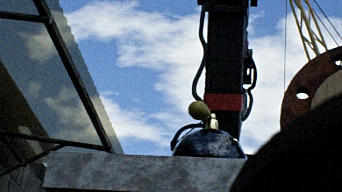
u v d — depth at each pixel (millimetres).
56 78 4048
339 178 208
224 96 985
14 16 3360
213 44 988
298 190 227
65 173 709
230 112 986
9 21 3597
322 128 215
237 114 986
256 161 253
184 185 688
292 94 889
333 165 213
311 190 220
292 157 229
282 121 874
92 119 4319
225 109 985
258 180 251
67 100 4303
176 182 690
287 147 231
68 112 4448
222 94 986
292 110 879
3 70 4110
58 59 3835
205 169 693
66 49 3670
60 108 4400
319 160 220
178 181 691
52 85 4130
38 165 5972
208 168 693
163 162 702
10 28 3664
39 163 5995
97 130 4453
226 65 986
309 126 222
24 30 3649
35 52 3845
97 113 4350
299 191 226
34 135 4734
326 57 909
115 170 704
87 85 4065
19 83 4228
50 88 4191
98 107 4275
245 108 1246
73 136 4790
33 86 4215
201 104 822
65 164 714
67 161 715
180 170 696
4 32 3689
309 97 885
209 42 990
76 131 4665
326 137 214
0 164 5152
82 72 3932
